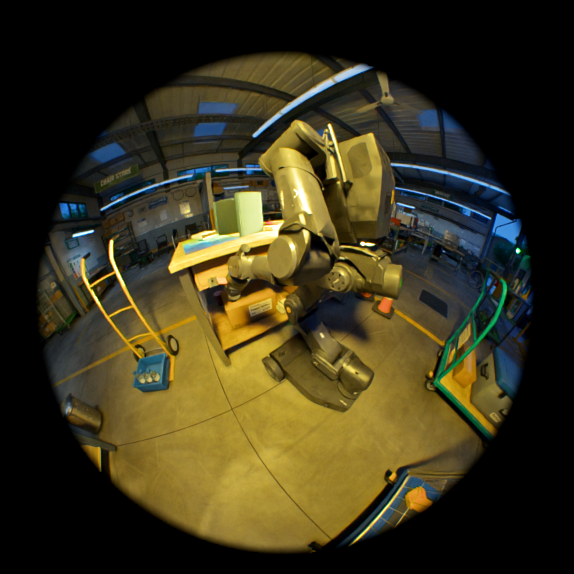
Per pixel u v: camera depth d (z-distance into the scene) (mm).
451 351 719
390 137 1937
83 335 1004
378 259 351
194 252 613
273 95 1030
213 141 2855
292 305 743
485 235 2227
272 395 883
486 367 330
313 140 172
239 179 5158
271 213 4358
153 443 432
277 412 784
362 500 234
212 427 659
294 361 925
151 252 4078
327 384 778
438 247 3270
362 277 430
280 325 1428
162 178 3218
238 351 1184
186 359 1078
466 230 3198
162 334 1294
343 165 234
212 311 1307
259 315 1185
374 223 291
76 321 1258
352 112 1409
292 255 219
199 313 712
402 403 690
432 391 667
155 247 4554
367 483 319
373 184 235
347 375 670
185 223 4930
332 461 491
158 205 3714
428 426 467
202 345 1218
